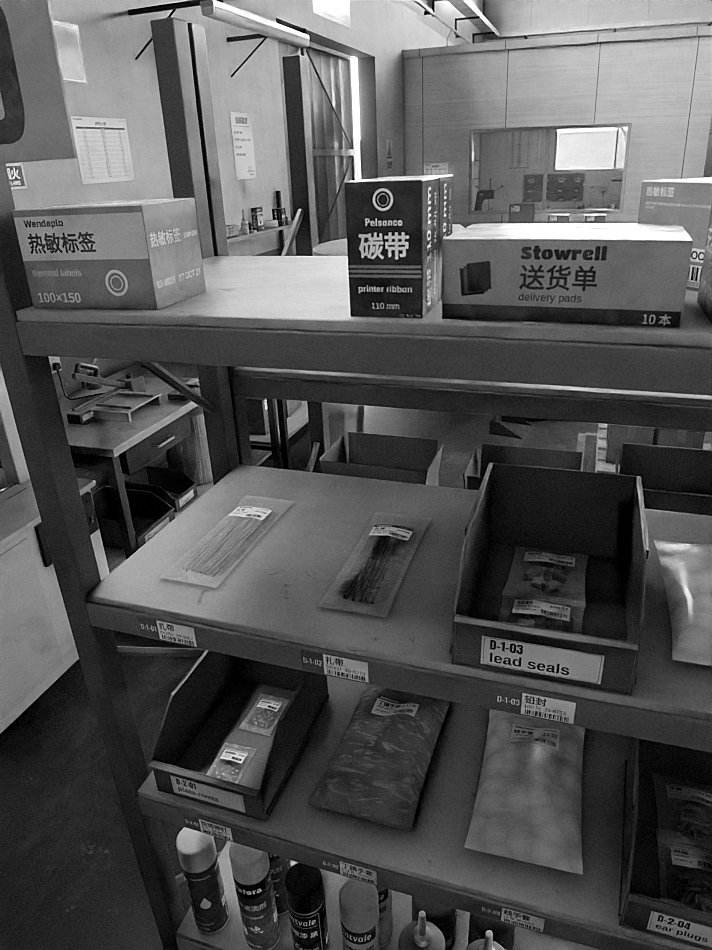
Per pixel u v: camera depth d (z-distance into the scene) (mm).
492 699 748
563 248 551
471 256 579
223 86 4296
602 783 1044
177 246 732
